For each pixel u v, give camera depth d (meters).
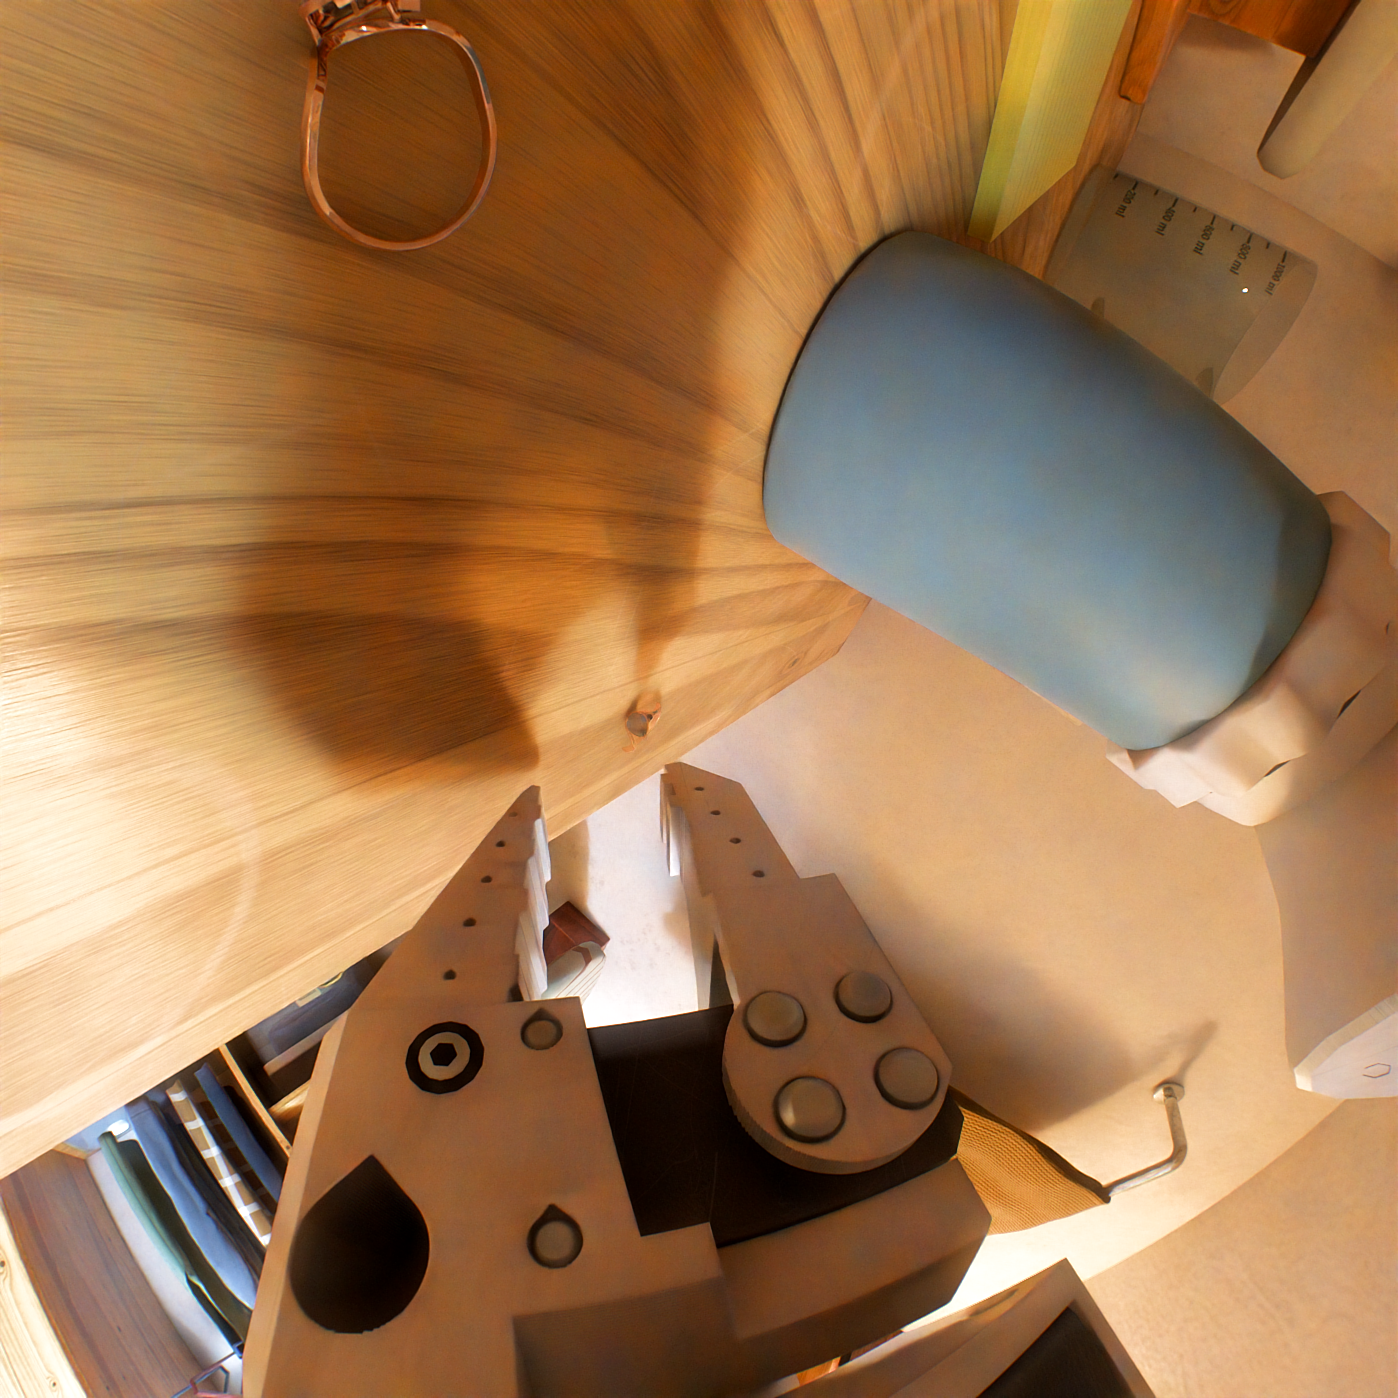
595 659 0.111
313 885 0.071
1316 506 0.066
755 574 0.161
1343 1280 0.166
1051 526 0.084
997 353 0.078
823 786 0.518
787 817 0.548
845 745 0.496
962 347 0.080
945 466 0.089
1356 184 0.127
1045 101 0.077
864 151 0.063
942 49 0.053
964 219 0.110
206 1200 0.606
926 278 0.081
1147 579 0.078
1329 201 0.151
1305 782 0.073
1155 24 0.087
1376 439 0.199
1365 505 0.218
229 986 0.061
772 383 0.096
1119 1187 0.344
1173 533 0.073
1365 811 0.059
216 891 0.052
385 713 0.067
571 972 0.466
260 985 0.069
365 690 0.061
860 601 0.393
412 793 0.083
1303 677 0.066
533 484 0.065
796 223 0.067
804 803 0.534
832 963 0.051
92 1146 0.620
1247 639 0.072
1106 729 0.111
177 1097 0.712
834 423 0.097
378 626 0.057
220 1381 0.446
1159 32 0.089
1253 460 0.067
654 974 0.730
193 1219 0.537
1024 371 0.077
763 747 0.540
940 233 0.105
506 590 0.074
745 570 0.152
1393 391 0.181
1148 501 0.074
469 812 0.103
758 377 0.091
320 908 0.075
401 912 0.101
